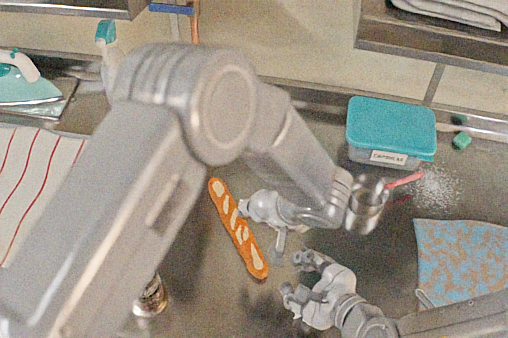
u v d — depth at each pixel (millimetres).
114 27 1118
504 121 1195
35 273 347
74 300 336
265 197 803
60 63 1317
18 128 1226
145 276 390
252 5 1102
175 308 992
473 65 738
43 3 795
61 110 1257
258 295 1010
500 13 751
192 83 387
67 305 332
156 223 389
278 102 504
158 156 379
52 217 372
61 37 1273
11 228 1072
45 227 369
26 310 331
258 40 1179
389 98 1224
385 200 1104
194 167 413
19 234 1064
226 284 1022
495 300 607
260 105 480
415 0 771
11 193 1122
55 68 1335
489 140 1235
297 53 1190
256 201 806
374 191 1145
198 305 997
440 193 1145
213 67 397
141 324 972
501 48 748
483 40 703
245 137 450
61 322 329
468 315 627
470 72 1129
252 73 440
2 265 1020
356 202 1076
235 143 438
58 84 1319
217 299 1004
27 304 334
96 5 788
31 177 1147
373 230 1093
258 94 454
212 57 397
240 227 1065
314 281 1028
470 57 733
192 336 961
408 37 753
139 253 380
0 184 1135
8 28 1273
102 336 362
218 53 402
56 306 328
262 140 494
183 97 388
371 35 752
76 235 352
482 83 1147
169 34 1210
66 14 801
